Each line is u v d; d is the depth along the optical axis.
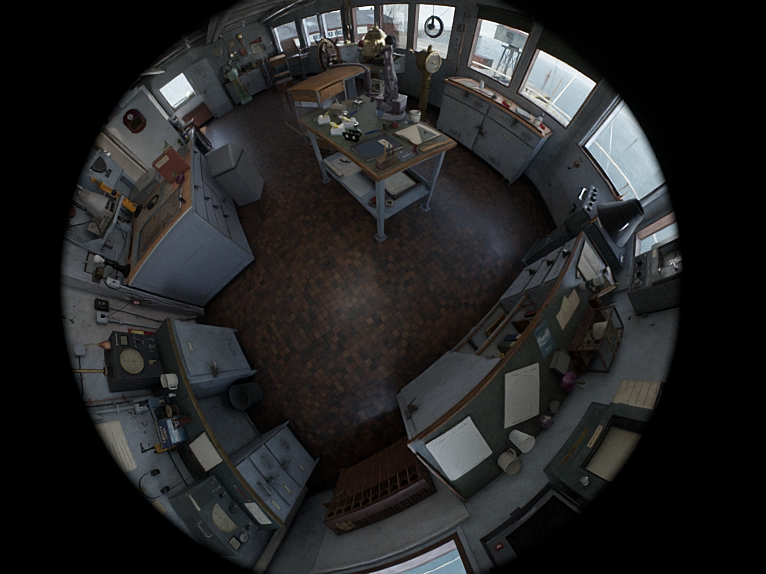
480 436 0.557
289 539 0.524
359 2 1.203
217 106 3.080
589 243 0.779
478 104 1.479
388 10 1.215
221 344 1.255
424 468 0.794
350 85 2.299
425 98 1.980
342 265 1.767
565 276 0.730
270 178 2.189
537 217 1.854
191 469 0.521
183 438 0.565
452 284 1.670
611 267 0.733
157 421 0.464
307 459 1.122
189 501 0.290
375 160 1.025
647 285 0.324
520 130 1.320
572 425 0.406
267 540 0.468
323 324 1.625
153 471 0.309
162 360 0.731
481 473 0.503
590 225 0.760
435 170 1.374
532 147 1.352
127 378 0.432
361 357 1.536
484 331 1.430
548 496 0.196
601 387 0.402
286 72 3.080
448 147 1.077
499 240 1.775
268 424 1.366
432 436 0.586
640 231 0.580
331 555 0.369
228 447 0.944
